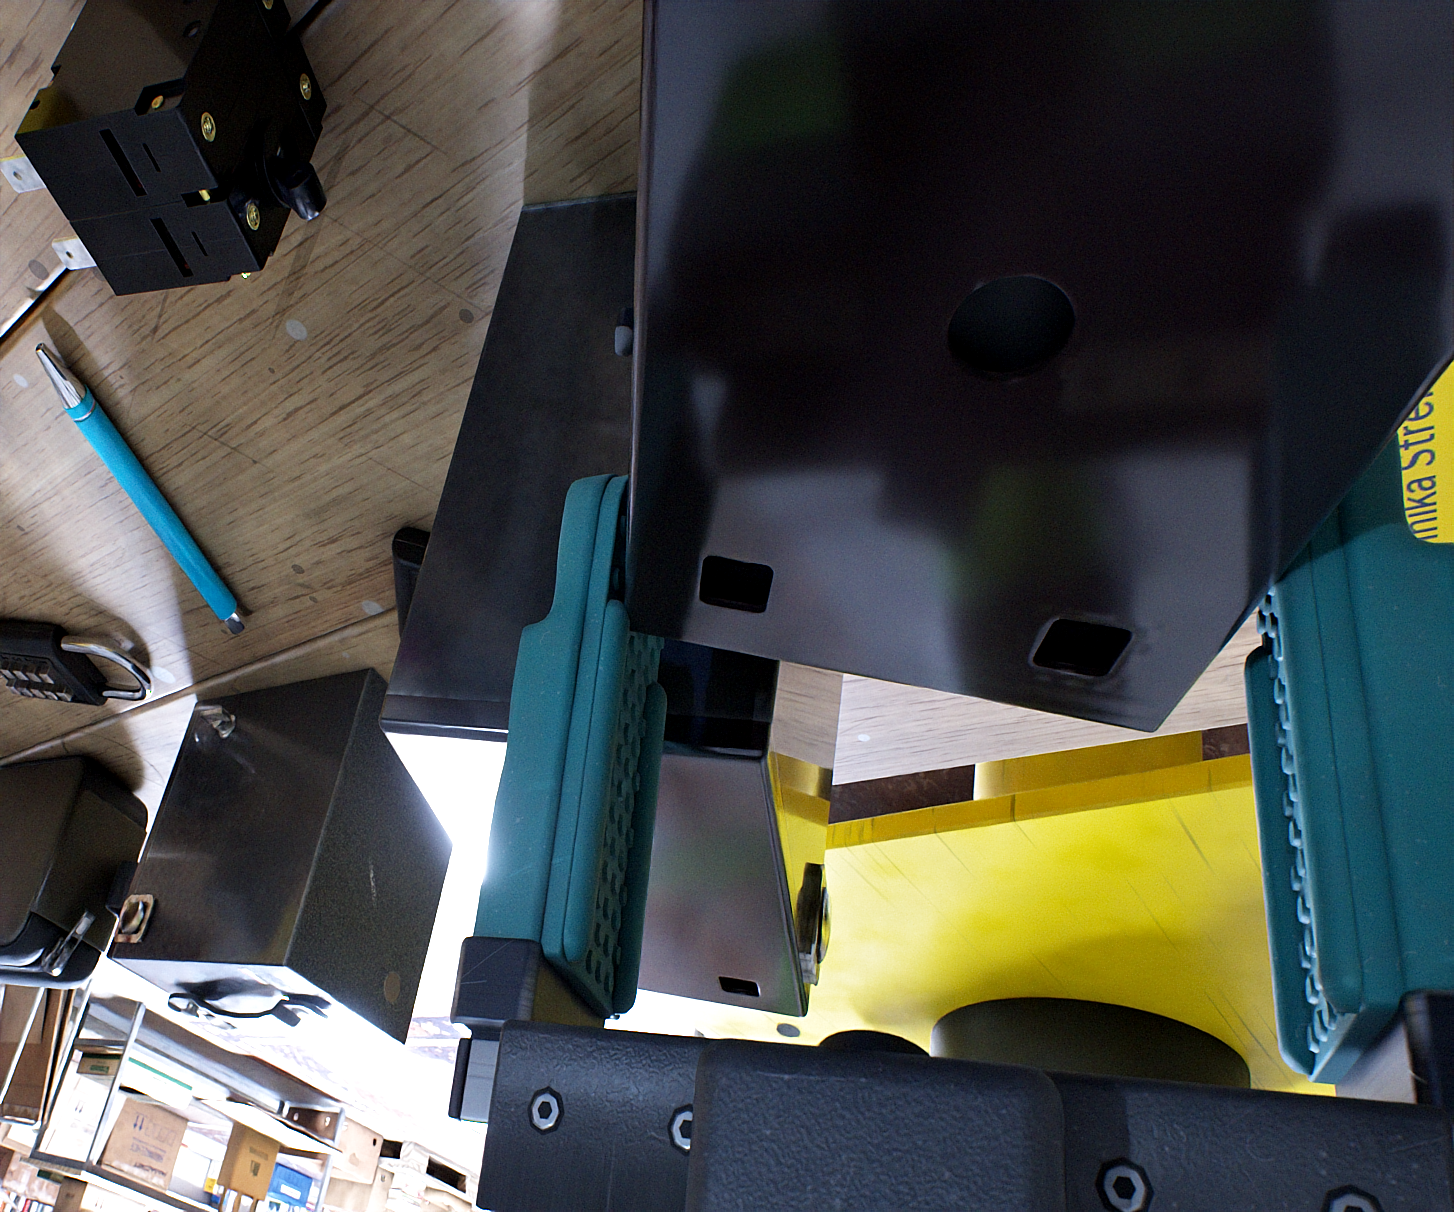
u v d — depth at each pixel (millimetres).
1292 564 127
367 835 475
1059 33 89
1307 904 126
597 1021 169
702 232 112
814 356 120
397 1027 483
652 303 121
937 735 407
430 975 3683
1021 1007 604
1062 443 120
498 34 243
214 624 494
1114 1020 578
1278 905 134
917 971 619
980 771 726
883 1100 94
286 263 313
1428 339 100
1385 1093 112
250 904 463
